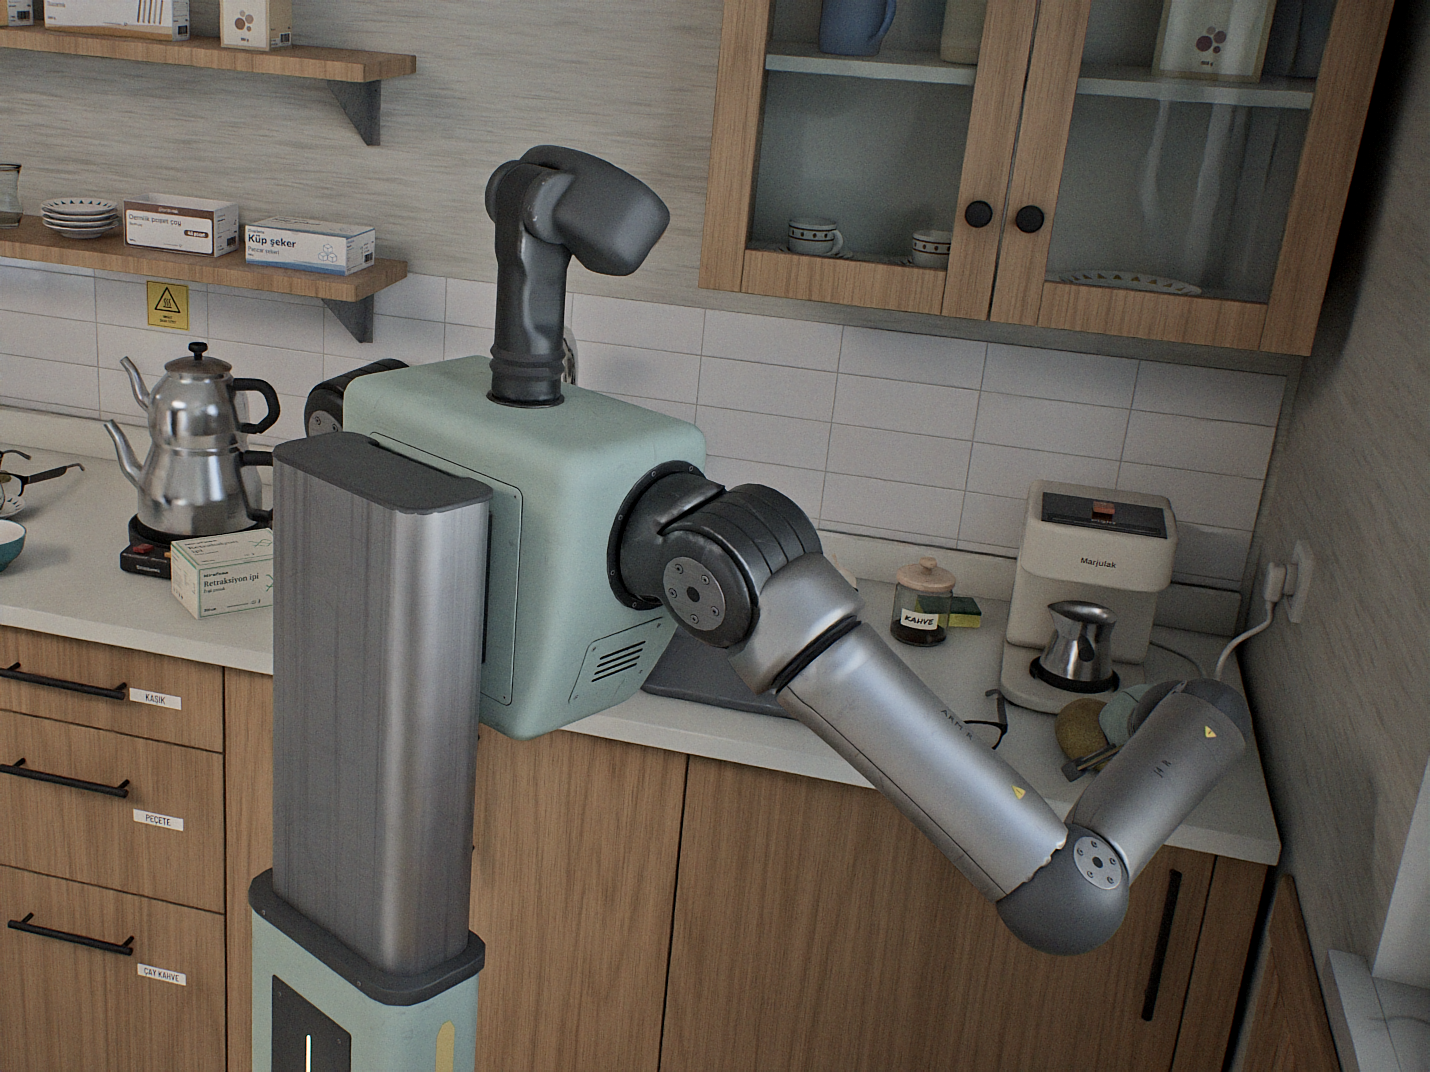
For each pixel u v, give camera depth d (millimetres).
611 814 2065
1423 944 1409
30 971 2425
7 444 2800
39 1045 2466
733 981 2091
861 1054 2071
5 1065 2499
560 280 1414
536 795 2087
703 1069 2146
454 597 1317
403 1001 1400
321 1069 1489
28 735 2289
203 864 2273
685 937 2091
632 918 2104
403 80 2440
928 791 1260
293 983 1498
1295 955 1665
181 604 2215
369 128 2467
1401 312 1703
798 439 2432
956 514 2401
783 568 1294
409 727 1335
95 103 2592
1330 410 1979
